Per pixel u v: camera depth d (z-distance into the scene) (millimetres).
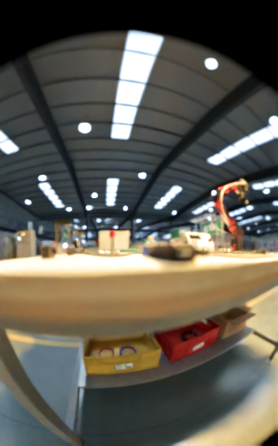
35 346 847
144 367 531
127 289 86
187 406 360
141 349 689
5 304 73
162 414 346
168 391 497
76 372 510
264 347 523
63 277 79
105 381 456
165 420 305
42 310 79
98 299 84
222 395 343
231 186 568
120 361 506
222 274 99
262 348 527
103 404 433
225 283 101
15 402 283
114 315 87
